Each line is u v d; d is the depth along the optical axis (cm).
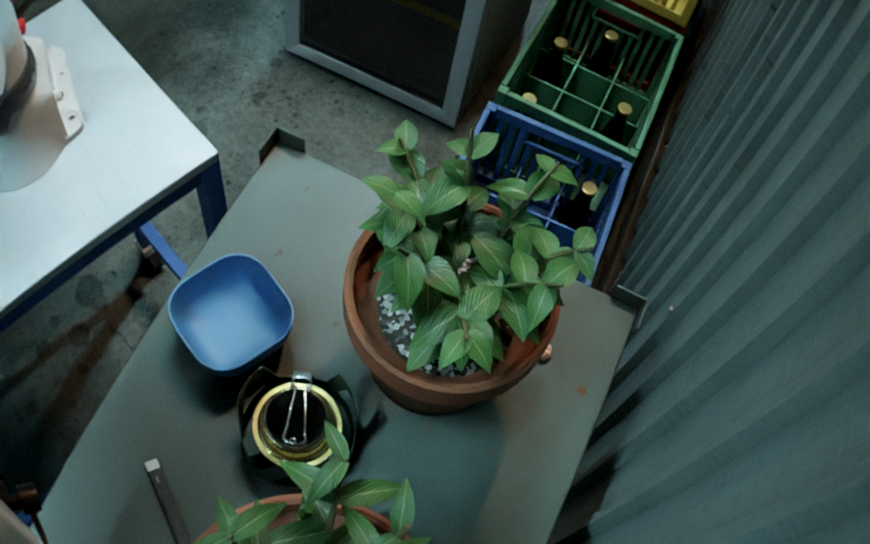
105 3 198.9
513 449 71.4
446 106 185.4
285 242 77.9
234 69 192.8
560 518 106.3
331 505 40.7
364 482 41.0
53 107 81.9
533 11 215.8
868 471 31.8
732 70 125.2
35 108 79.2
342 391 71.8
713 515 52.4
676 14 168.1
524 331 54.1
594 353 76.9
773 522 39.7
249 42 197.5
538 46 177.7
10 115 75.4
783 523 38.8
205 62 192.8
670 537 59.0
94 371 153.3
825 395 42.8
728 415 59.9
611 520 77.5
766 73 100.4
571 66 178.6
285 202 80.0
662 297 106.9
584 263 53.9
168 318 72.6
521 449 71.5
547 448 71.9
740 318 68.6
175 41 194.9
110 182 85.8
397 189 53.0
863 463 32.7
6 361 150.9
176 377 70.2
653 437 78.6
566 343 77.0
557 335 77.3
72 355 154.0
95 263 164.1
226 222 78.1
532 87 176.6
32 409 147.3
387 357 62.4
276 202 79.8
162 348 71.2
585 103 173.0
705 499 55.7
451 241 59.1
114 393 68.6
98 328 157.6
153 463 65.8
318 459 65.3
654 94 174.4
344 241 78.8
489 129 155.8
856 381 39.9
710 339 75.5
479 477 69.9
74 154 86.8
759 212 73.0
